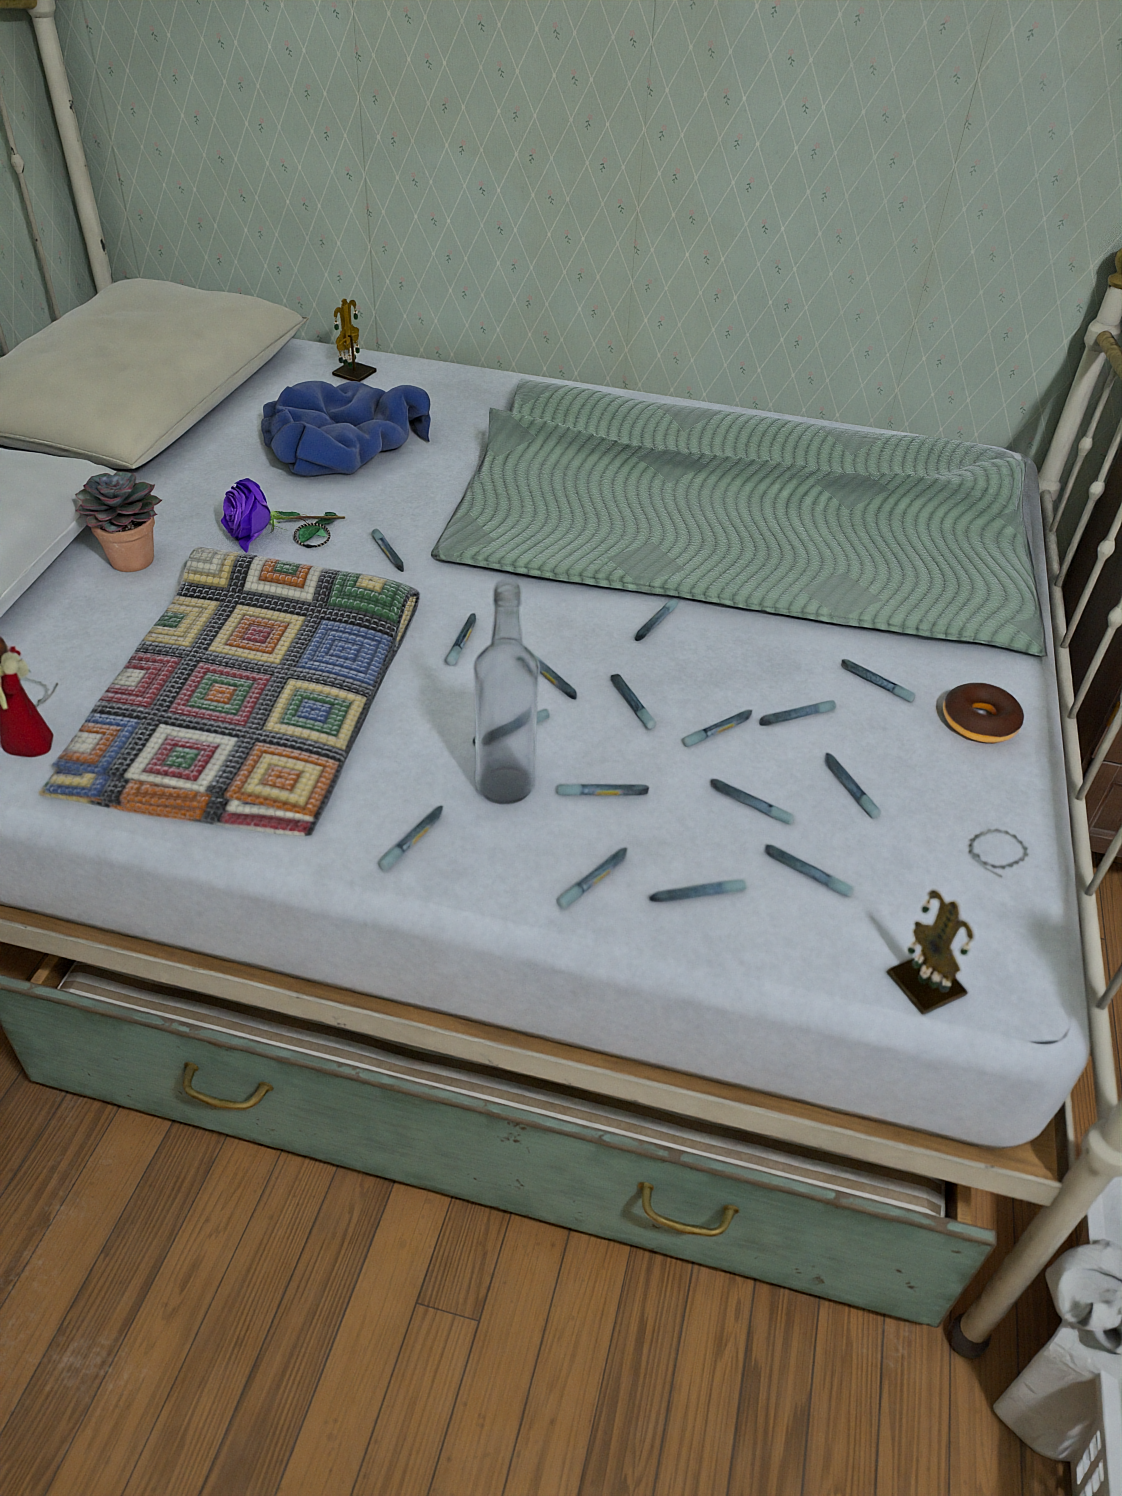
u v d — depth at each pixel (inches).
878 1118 51.36
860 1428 58.74
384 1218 65.68
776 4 72.24
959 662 65.07
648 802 56.14
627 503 74.23
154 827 53.58
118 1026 60.99
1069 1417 54.53
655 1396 59.46
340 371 87.55
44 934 57.81
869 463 78.56
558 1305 62.57
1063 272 78.26
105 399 73.92
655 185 81.16
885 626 65.98
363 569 69.44
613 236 84.23
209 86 84.40
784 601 66.98
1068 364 82.14
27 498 65.13
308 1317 61.62
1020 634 65.69
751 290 84.30
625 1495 56.19
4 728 55.85
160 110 86.49
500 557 69.13
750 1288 63.62
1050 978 49.28
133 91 86.05
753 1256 60.11
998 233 77.68
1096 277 77.95
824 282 82.63
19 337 89.12
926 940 47.11
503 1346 60.94
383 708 60.33
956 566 70.37
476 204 85.19
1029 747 59.97
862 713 61.44
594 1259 64.45
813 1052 49.03
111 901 55.18
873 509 74.48
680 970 49.02
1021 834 55.39
